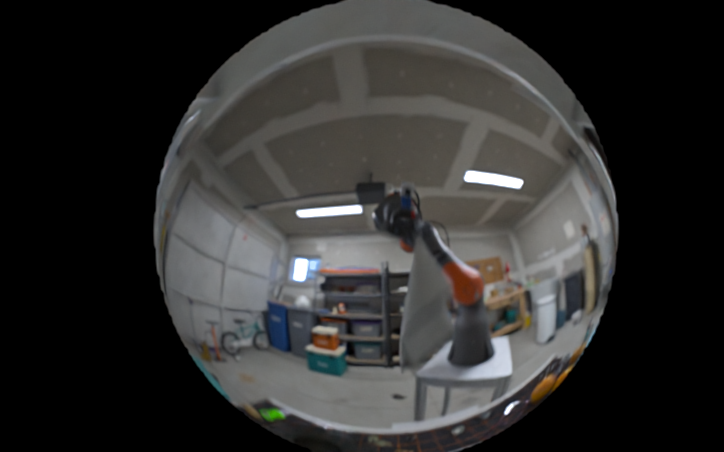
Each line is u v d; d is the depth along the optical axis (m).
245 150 1.000
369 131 1.170
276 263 2.604
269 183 1.586
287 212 2.287
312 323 1.909
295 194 1.886
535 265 2.055
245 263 1.691
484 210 2.451
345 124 1.076
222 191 1.185
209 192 0.914
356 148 1.339
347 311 2.209
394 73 0.663
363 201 1.670
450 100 0.839
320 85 0.685
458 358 0.391
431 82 0.712
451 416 0.113
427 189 1.962
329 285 2.216
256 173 1.364
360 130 1.153
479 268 2.641
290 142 1.129
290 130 1.005
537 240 2.046
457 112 0.935
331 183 1.778
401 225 0.316
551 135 0.693
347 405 0.625
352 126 1.105
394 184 1.868
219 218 1.163
